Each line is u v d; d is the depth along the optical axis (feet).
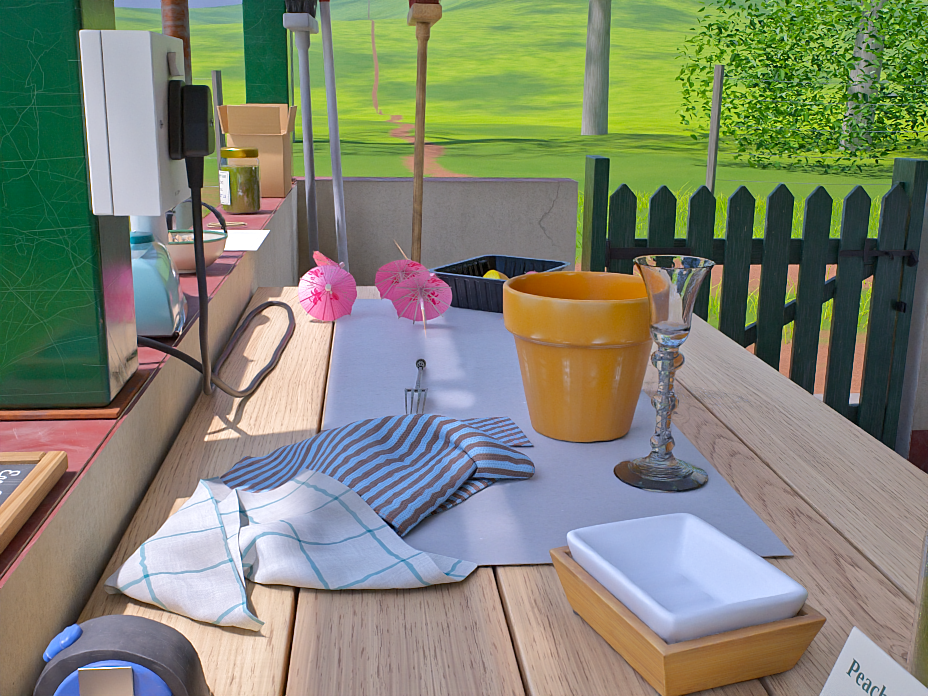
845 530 2.349
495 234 8.654
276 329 4.215
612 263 8.801
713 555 1.922
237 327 4.241
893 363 9.284
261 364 3.682
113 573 2.093
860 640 1.543
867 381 9.302
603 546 1.949
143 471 2.597
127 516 2.421
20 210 2.229
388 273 4.585
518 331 2.811
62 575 1.903
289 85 7.976
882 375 9.302
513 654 1.816
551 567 2.146
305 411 3.155
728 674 1.696
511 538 2.260
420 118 7.766
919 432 9.489
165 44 2.289
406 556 2.067
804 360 9.193
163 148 2.254
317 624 1.906
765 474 2.687
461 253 8.668
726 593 1.858
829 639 1.878
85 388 2.339
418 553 2.062
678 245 8.879
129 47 2.141
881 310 9.145
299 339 4.054
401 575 2.013
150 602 1.940
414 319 4.288
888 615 1.968
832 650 1.841
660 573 1.966
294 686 1.708
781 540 2.291
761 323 9.066
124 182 2.208
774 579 1.774
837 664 1.570
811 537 2.309
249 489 2.518
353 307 4.612
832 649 1.844
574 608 1.945
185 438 2.899
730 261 8.898
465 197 8.552
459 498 2.457
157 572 1.978
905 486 2.618
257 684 1.712
